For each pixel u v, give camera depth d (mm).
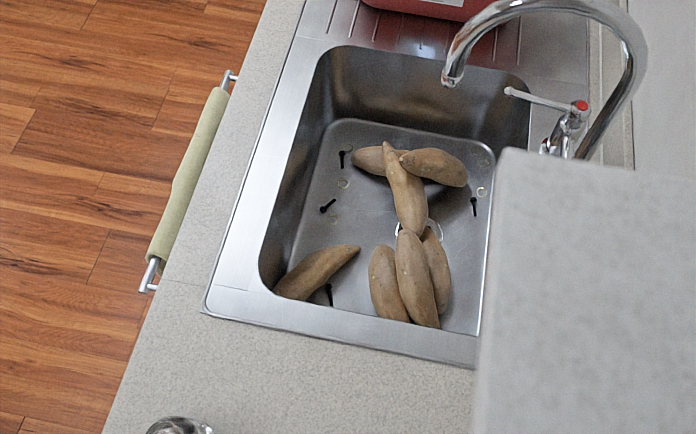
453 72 697
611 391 265
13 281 1760
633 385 266
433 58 1027
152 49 2217
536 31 1066
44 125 2035
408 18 1072
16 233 1836
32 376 1629
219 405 739
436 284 976
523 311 282
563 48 1048
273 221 888
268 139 934
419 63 1039
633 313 283
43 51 2196
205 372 758
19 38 2223
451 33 1057
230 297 806
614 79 950
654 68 837
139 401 738
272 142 931
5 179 1927
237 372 759
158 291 809
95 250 1816
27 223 1853
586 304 284
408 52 1032
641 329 279
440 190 1123
